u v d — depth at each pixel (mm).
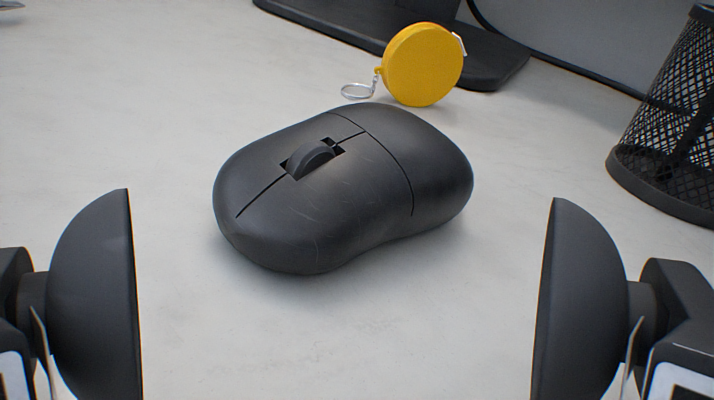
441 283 185
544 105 403
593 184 294
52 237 158
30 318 82
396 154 179
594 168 315
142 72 275
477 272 195
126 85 257
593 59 550
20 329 81
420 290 178
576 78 507
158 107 246
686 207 277
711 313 69
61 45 279
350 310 162
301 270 159
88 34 301
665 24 511
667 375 62
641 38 524
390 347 153
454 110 343
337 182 165
